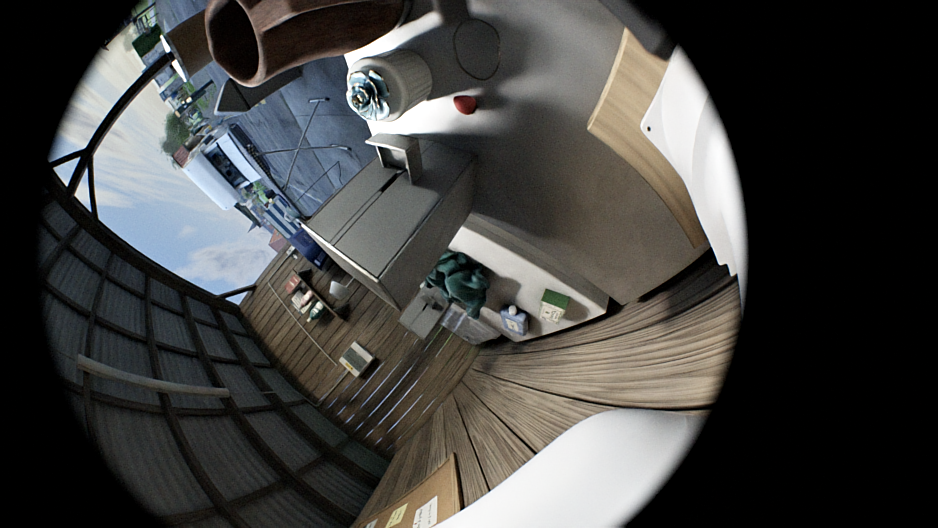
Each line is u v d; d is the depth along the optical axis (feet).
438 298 2.661
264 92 3.846
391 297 0.764
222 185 15.931
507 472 0.732
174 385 1.936
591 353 0.880
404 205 0.737
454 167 0.782
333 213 0.802
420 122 0.849
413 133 0.940
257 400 4.565
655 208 0.277
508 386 1.999
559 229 0.761
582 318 1.030
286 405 4.777
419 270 0.870
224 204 17.370
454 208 0.852
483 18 0.281
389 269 0.633
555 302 1.054
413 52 0.520
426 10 0.337
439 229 0.822
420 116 0.817
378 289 0.729
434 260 0.981
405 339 6.272
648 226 0.337
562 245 0.809
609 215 0.489
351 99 0.608
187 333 4.510
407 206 0.732
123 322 1.873
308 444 4.060
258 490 1.448
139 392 1.160
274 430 3.788
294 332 7.180
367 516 1.347
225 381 4.234
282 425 4.244
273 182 4.969
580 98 0.303
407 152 0.648
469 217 1.369
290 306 7.772
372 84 0.517
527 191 0.759
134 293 2.904
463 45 0.410
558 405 0.876
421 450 2.867
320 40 0.307
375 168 0.884
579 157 0.457
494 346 4.223
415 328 2.541
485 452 1.219
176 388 1.940
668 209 0.220
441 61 0.513
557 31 0.179
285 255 9.162
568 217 0.675
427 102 0.725
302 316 7.441
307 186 14.356
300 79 4.542
